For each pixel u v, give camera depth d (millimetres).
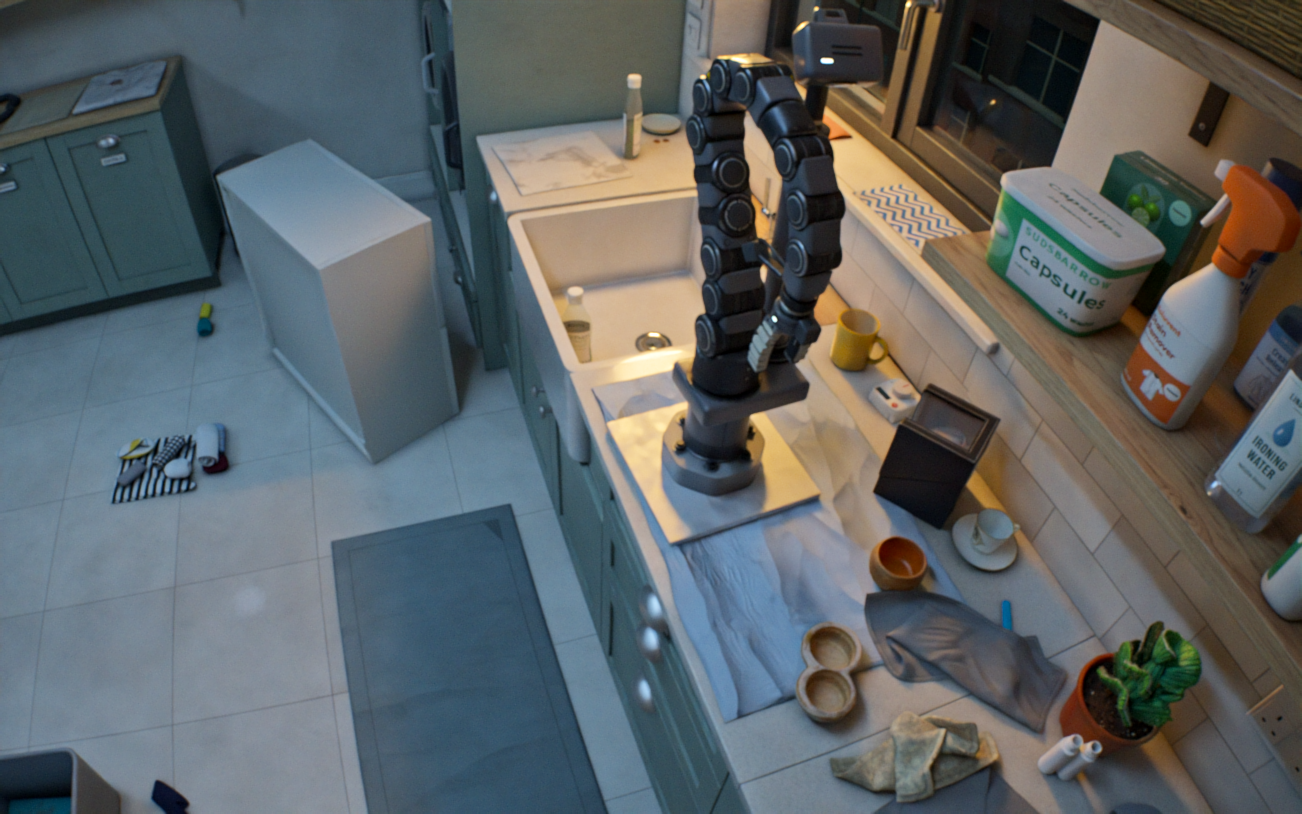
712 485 1226
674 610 1111
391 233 2043
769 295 1141
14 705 1728
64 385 2636
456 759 1783
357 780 1726
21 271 2634
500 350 2742
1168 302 655
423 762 1770
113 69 2702
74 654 1870
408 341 2286
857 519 1239
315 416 2590
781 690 1021
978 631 1083
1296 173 620
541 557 2237
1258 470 568
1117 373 748
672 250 2071
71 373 2686
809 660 1010
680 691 1227
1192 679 795
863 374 1493
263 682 1888
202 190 2986
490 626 2059
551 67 2090
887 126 1625
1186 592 903
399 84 3226
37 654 1850
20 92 2587
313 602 2077
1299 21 435
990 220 1400
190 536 2200
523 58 2045
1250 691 805
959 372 1321
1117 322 804
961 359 1308
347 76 3118
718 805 1136
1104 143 918
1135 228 755
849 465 1321
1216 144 754
